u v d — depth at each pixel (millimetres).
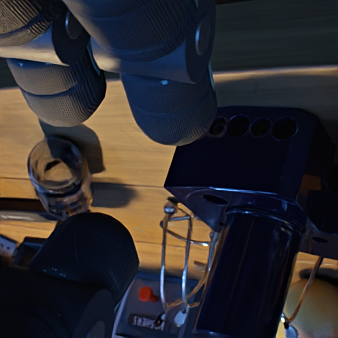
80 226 175
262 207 336
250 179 325
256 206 338
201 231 582
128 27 129
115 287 170
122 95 379
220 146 342
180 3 132
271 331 328
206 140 350
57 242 171
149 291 769
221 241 347
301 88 312
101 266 168
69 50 161
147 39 135
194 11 141
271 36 315
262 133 341
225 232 347
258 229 337
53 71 165
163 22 132
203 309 334
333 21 298
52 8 149
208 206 361
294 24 310
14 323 141
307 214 329
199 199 355
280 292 333
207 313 330
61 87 170
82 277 163
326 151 344
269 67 307
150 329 771
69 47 161
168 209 520
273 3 323
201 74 156
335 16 298
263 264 331
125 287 177
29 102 179
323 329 566
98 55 151
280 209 331
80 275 163
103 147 465
